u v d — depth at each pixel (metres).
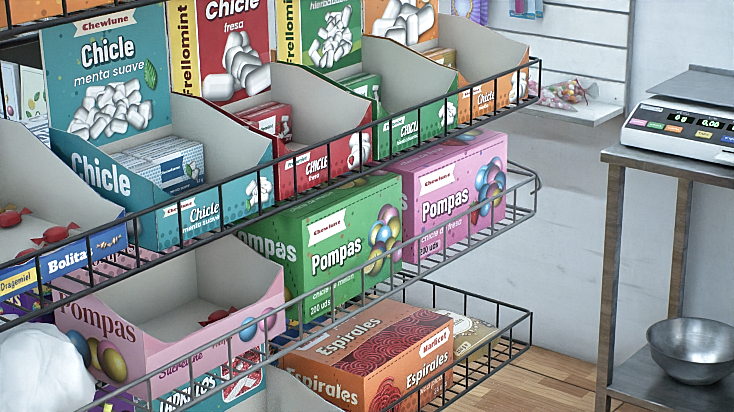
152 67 1.309
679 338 3.344
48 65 1.204
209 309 1.424
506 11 3.597
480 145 1.599
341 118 1.418
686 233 3.408
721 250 3.407
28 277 1.085
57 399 1.143
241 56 1.418
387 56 1.565
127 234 1.174
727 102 2.950
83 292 1.086
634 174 3.509
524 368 3.768
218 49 1.385
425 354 1.598
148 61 1.303
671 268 3.455
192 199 1.187
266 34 1.445
